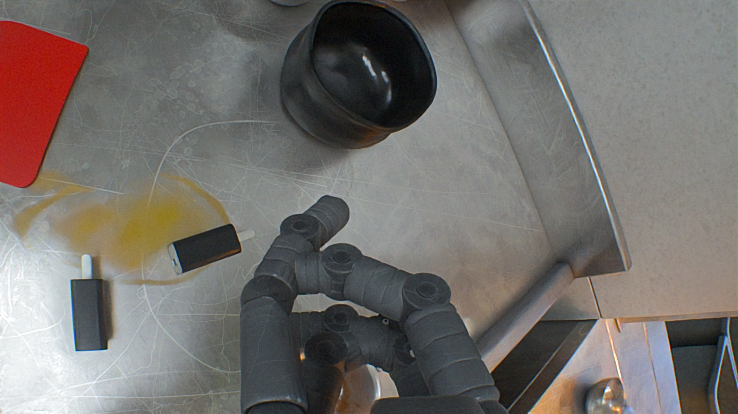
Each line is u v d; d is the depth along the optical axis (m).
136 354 0.269
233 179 0.334
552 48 0.473
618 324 0.594
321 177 0.380
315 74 0.299
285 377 0.120
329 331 0.178
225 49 0.348
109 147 0.283
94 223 0.268
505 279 0.491
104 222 0.272
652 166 0.434
